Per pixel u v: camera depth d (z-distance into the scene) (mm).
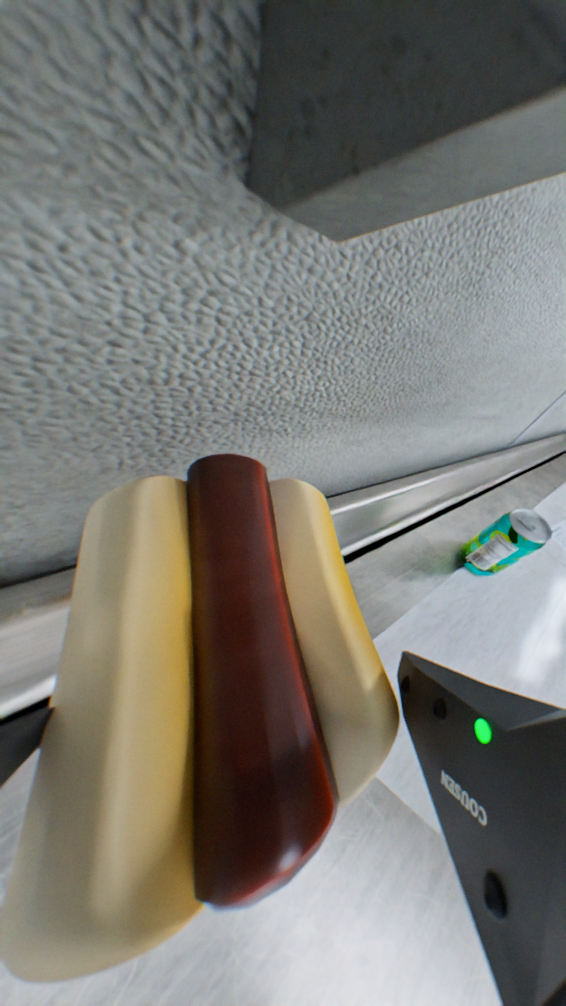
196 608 82
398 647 247
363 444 202
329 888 147
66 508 108
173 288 76
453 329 158
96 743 54
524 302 177
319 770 64
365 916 146
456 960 151
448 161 53
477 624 304
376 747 70
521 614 346
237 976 121
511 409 344
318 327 109
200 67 53
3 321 63
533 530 316
